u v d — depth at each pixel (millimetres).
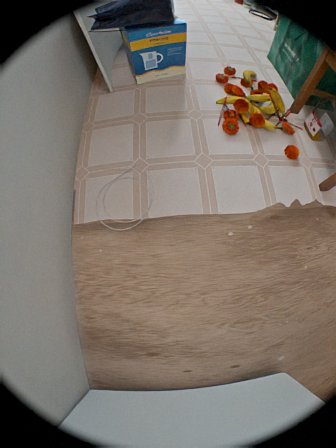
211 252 642
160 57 690
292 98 804
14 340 280
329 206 675
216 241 650
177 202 677
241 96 739
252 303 604
